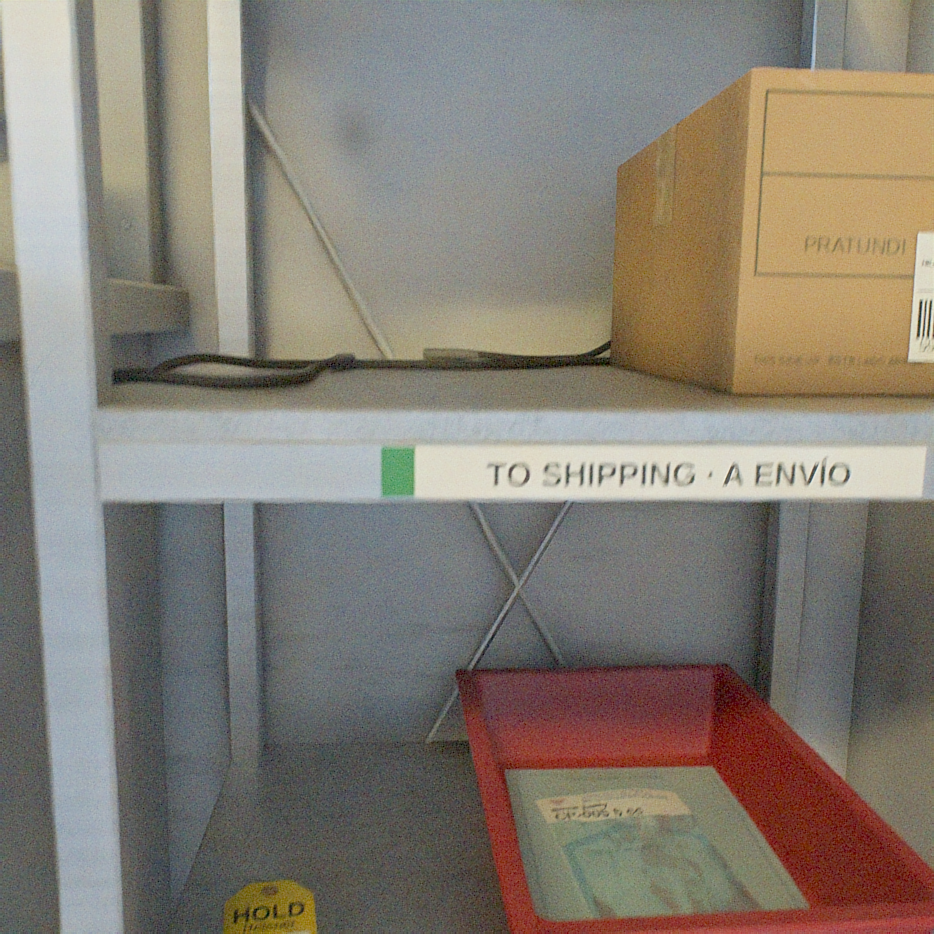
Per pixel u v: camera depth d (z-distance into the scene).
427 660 0.890
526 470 0.395
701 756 0.842
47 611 0.391
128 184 0.752
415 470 0.392
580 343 0.851
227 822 0.732
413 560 0.872
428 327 0.838
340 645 0.880
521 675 0.823
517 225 0.830
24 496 0.526
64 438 0.380
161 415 0.383
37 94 0.358
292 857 0.686
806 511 0.844
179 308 0.773
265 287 0.821
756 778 0.746
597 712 0.833
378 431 0.391
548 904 0.628
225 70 0.745
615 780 0.798
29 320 0.371
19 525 0.519
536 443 0.394
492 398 0.441
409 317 0.835
